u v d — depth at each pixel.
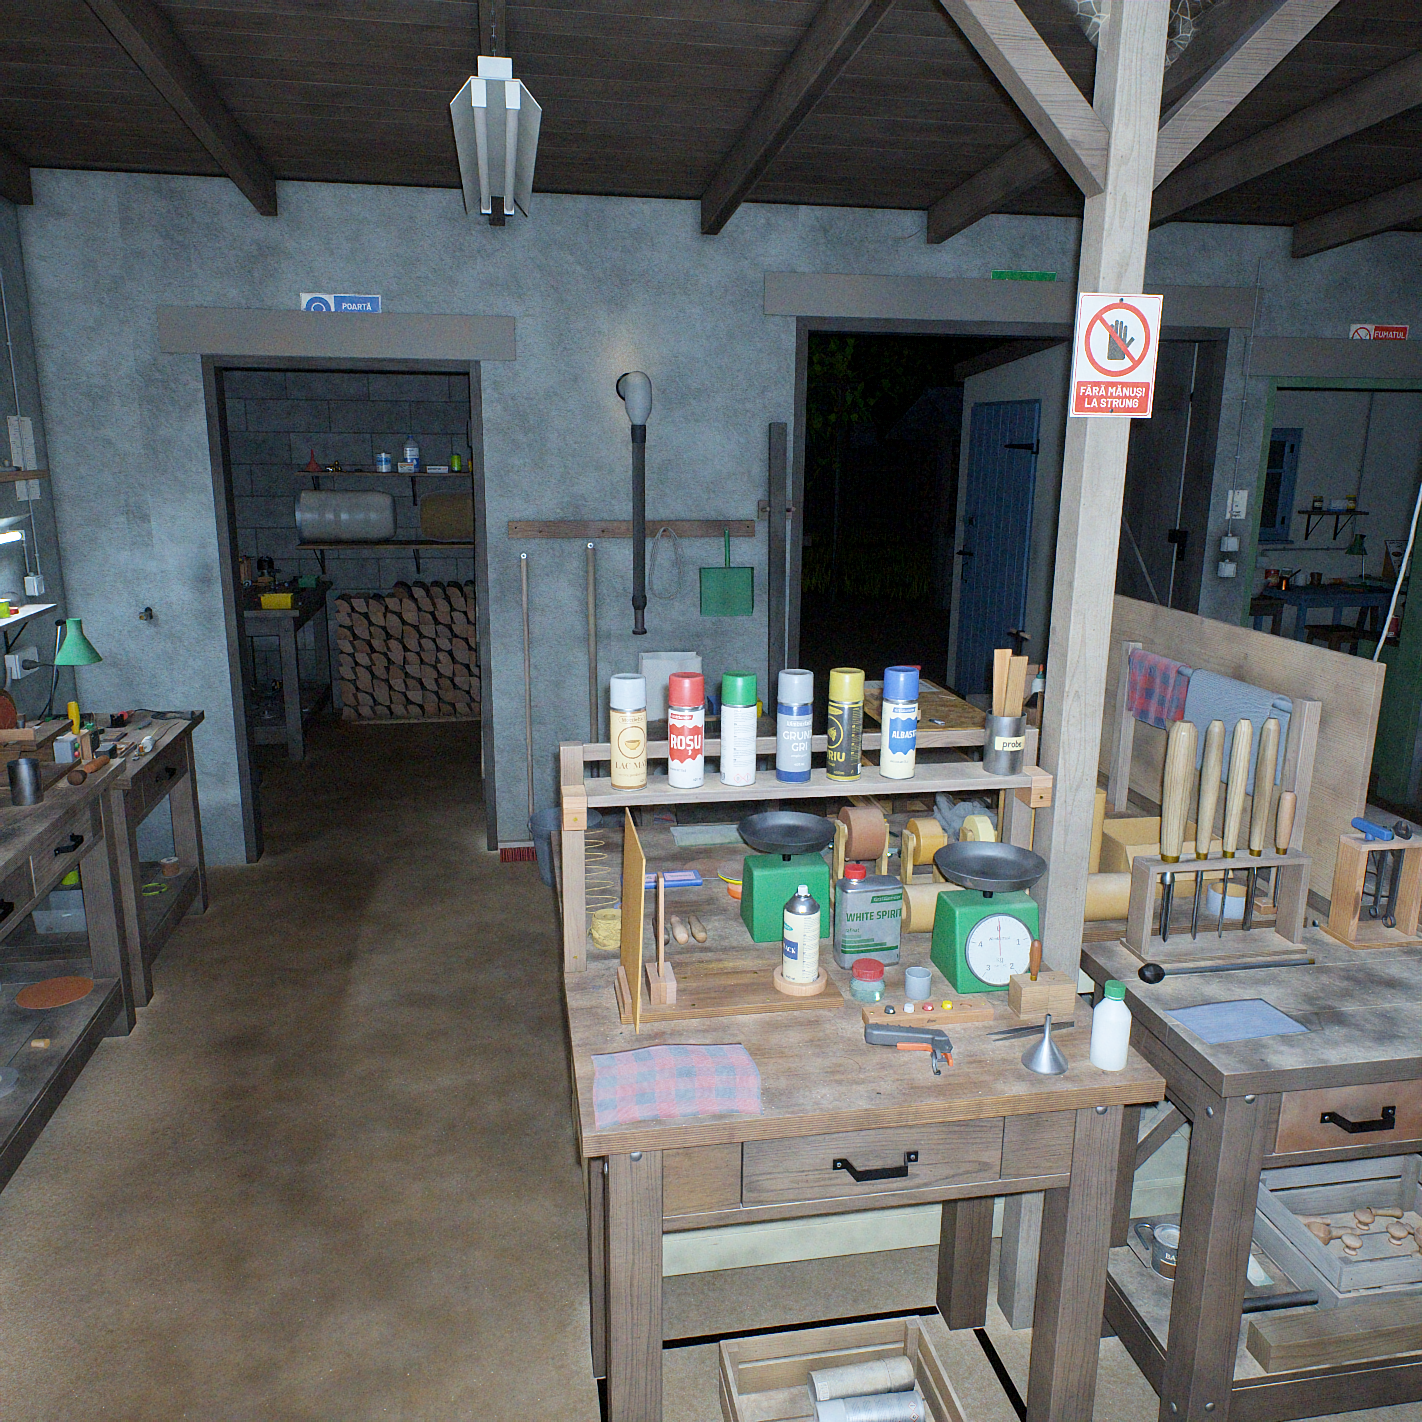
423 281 4.506
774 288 4.741
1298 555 8.689
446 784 6.047
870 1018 1.904
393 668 7.358
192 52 3.163
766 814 2.408
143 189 4.266
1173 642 2.990
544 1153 2.962
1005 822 2.220
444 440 7.413
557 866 2.697
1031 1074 1.783
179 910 4.094
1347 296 5.199
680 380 4.766
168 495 4.523
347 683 7.330
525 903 4.530
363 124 3.745
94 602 4.566
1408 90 3.205
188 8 2.887
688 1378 2.264
